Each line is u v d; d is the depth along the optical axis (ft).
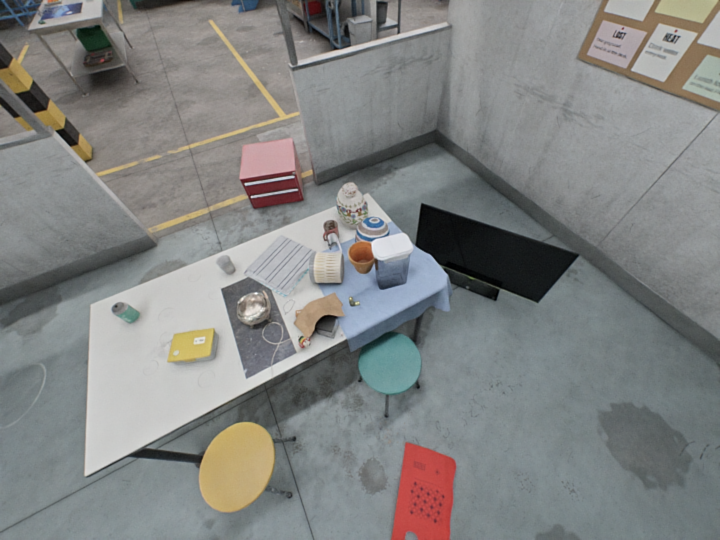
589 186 6.982
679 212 5.690
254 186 9.007
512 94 7.755
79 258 8.110
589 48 5.865
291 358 4.191
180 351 4.111
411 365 4.973
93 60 15.645
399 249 4.071
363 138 9.796
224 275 5.116
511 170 8.792
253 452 4.349
